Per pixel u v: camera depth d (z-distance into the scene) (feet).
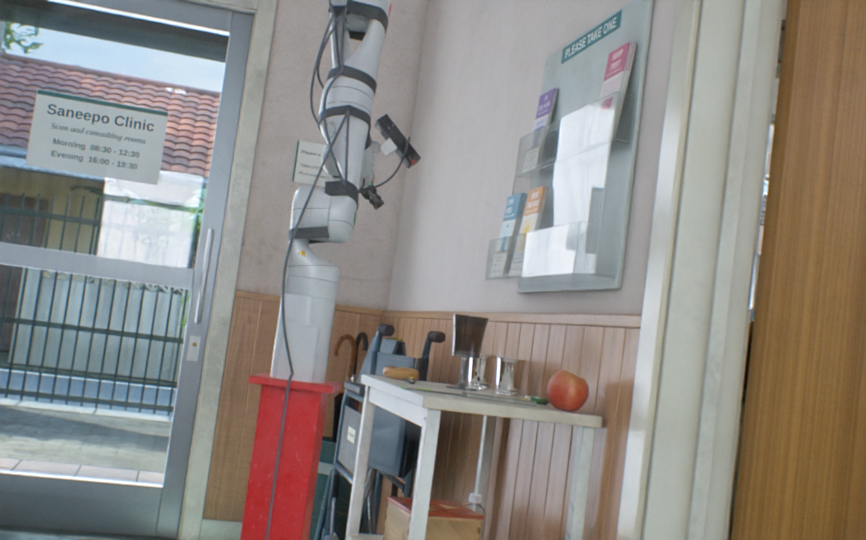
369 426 8.001
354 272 13.518
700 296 5.866
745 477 5.780
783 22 6.777
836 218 5.979
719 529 5.831
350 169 5.657
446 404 6.110
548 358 7.484
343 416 10.927
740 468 5.834
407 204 13.295
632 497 5.824
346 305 13.436
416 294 12.046
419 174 12.848
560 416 6.285
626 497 5.897
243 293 13.111
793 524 5.813
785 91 5.956
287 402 5.450
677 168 5.895
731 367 5.895
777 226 5.843
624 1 7.139
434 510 7.333
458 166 10.993
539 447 7.401
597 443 6.440
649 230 6.224
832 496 5.909
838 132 6.003
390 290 13.555
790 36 5.989
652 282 5.974
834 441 5.925
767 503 5.760
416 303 11.978
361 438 7.982
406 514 7.278
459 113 11.291
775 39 6.061
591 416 6.336
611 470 6.188
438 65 12.694
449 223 11.013
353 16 6.033
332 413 13.336
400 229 13.498
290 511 5.403
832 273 5.957
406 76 13.810
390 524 7.564
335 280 5.610
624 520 5.880
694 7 5.971
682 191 5.873
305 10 13.509
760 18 6.042
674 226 5.874
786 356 5.833
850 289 5.997
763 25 6.045
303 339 5.488
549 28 8.664
